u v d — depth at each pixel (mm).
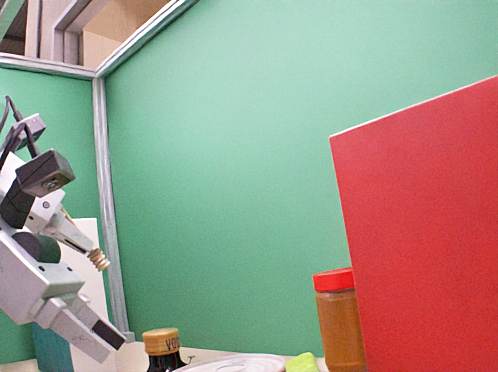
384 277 350
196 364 327
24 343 929
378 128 358
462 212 303
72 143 1161
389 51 623
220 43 889
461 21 544
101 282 683
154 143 1046
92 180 1182
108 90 1230
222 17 888
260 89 805
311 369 561
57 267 365
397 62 614
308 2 731
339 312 552
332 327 556
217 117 887
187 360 810
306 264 720
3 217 349
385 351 345
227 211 857
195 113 937
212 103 899
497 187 284
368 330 358
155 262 1030
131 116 1129
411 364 326
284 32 768
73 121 1178
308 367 569
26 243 333
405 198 338
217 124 886
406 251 336
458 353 298
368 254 362
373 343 354
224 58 878
